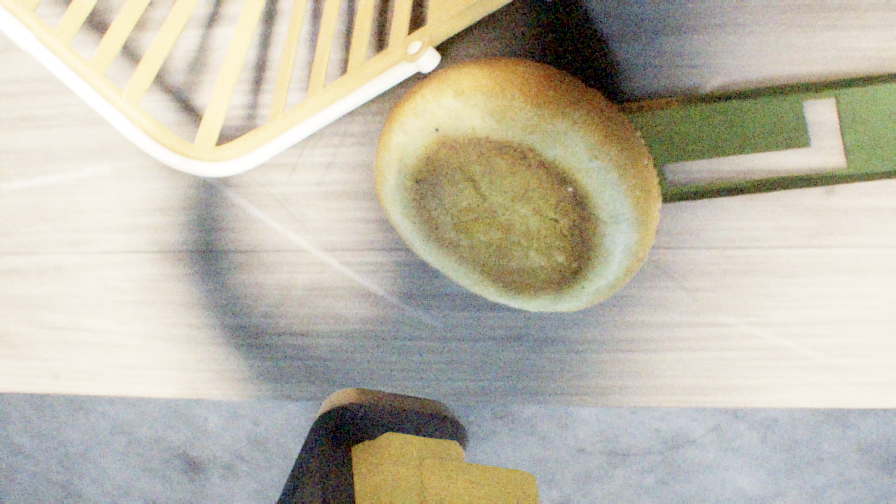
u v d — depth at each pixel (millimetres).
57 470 1954
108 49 312
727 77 379
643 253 376
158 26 399
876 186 396
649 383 473
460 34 384
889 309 430
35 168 449
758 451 1664
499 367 480
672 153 398
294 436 1794
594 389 480
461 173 373
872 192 398
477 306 460
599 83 388
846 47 365
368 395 127
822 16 359
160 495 1950
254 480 1881
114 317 496
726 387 468
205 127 322
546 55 385
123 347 507
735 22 366
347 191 434
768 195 406
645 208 366
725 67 377
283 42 396
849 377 455
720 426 1642
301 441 1799
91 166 444
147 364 512
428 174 375
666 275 436
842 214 406
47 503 2025
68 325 504
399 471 122
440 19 282
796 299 434
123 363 514
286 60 321
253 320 484
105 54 311
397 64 291
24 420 1880
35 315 503
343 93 299
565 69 387
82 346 511
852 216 406
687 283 437
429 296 461
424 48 282
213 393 517
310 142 422
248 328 487
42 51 300
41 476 1974
